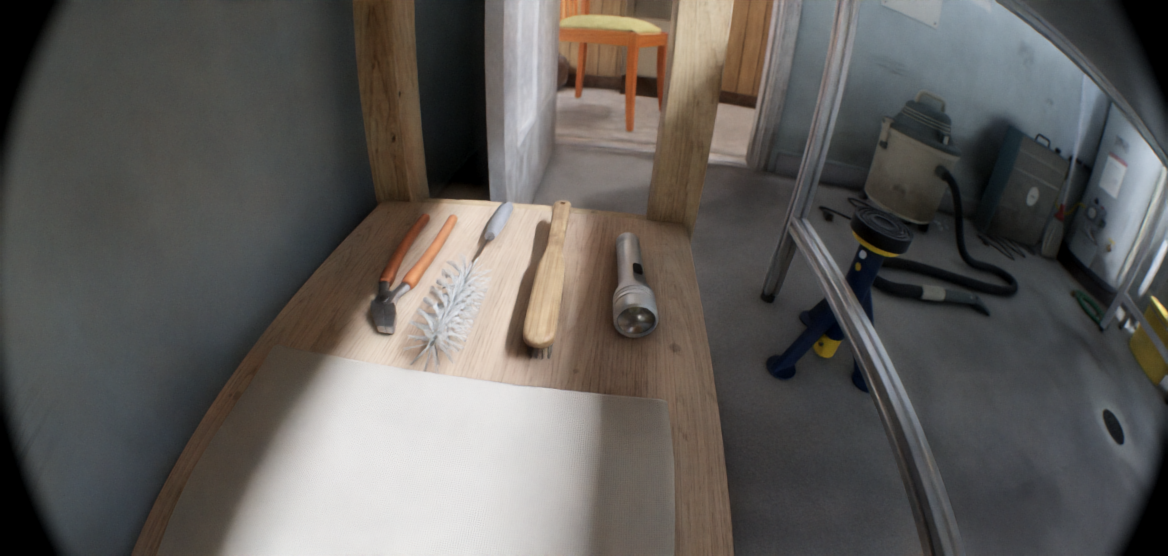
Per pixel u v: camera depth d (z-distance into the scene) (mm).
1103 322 807
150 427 245
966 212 1491
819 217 1262
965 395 649
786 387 688
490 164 783
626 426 285
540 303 406
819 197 1402
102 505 153
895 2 1054
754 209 1257
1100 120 951
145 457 230
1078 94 946
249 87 359
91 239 179
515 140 845
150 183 245
